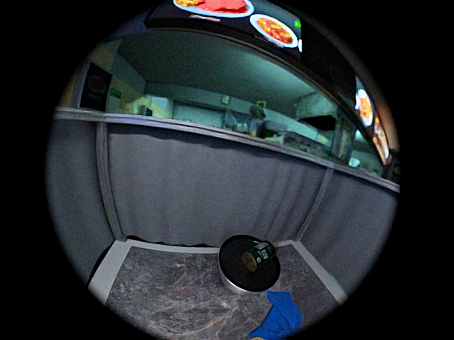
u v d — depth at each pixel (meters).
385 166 1.798
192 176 0.416
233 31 0.478
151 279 0.297
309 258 0.495
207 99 2.279
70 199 0.184
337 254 0.372
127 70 1.197
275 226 0.597
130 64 1.190
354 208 0.364
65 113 0.115
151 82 1.921
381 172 1.933
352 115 0.902
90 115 0.204
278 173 0.493
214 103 2.332
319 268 0.415
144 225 0.431
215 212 0.482
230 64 1.249
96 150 0.290
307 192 0.571
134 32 0.416
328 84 0.684
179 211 0.451
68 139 0.163
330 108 1.068
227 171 0.430
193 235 0.497
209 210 0.487
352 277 0.235
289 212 0.573
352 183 0.399
